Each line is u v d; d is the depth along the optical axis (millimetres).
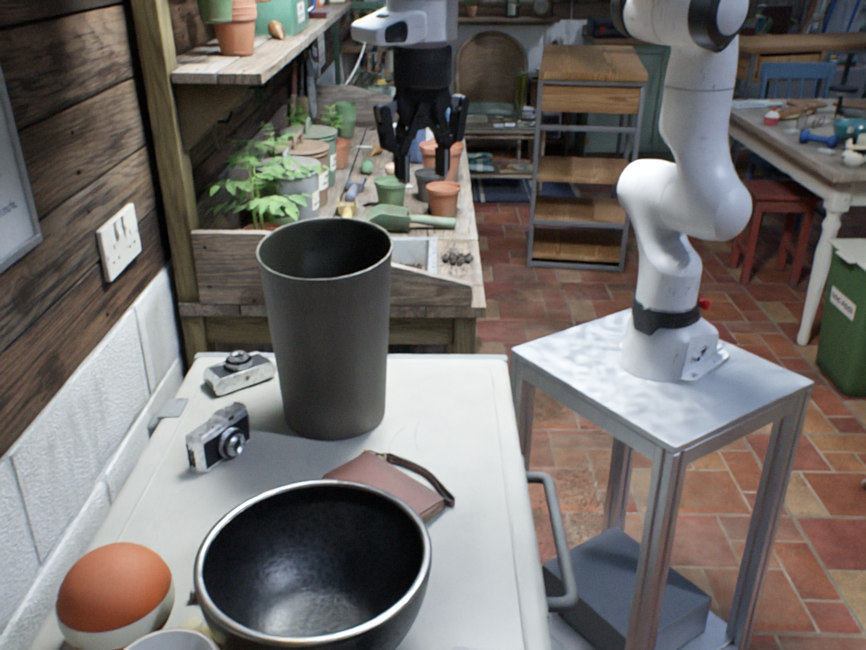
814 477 2588
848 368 2998
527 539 1060
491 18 5931
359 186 2266
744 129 4045
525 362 1595
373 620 764
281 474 1184
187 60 1532
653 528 1419
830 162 3147
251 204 1574
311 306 1108
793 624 2042
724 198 1307
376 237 1283
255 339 1646
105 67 1290
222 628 765
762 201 3810
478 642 906
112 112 1319
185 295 1594
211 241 1531
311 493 961
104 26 1287
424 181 2165
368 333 1176
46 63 1099
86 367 1226
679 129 1320
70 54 1169
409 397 1382
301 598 949
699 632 1807
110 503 1328
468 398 1380
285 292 1110
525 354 1602
